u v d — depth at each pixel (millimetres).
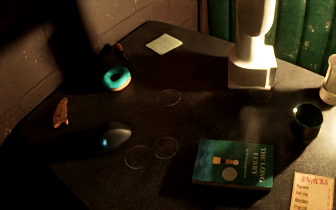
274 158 567
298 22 1061
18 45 674
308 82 718
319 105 651
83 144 641
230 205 508
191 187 551
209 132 647
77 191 573
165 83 794
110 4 907
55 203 868
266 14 481
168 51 909
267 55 709
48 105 803
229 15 1320
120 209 532
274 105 676
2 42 623
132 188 566
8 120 734
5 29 615
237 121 658
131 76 840
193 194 538
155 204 533
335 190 477
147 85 799
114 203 544
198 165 563
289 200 489
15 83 714
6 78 679
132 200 545
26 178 871
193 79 790
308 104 660
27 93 766
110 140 638
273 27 1180
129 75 807
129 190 563
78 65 906
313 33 1036
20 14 637
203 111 697
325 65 1099
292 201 483
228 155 570
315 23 996
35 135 717
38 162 901
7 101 709
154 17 1133
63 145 677
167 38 957
